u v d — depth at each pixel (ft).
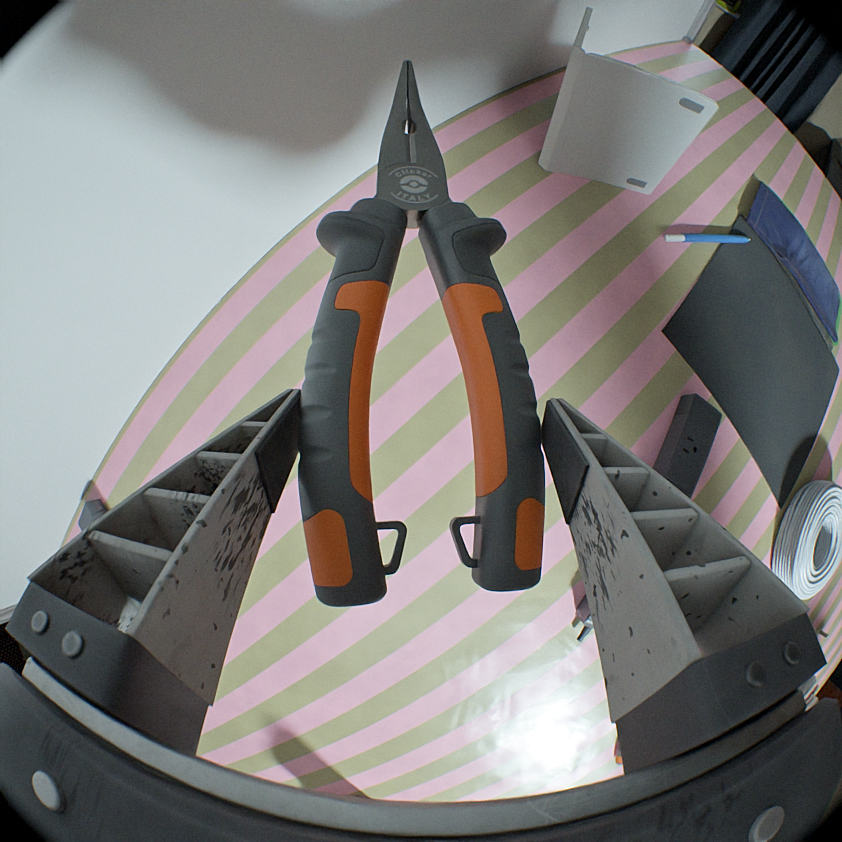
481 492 0.341
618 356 1.173
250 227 1.068
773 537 1.114
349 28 0.563
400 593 1.208
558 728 1.164
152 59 0.315
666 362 1.161
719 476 1.141
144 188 0.620
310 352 0.333
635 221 1.169
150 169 0.587
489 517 0.325
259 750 1.241
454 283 0.358
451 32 0.736
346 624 1.219
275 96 0.665
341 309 0.332
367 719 1.211
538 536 0.325
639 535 0.184
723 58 1.623
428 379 1.210
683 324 1.147
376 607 1.213
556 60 1.107
